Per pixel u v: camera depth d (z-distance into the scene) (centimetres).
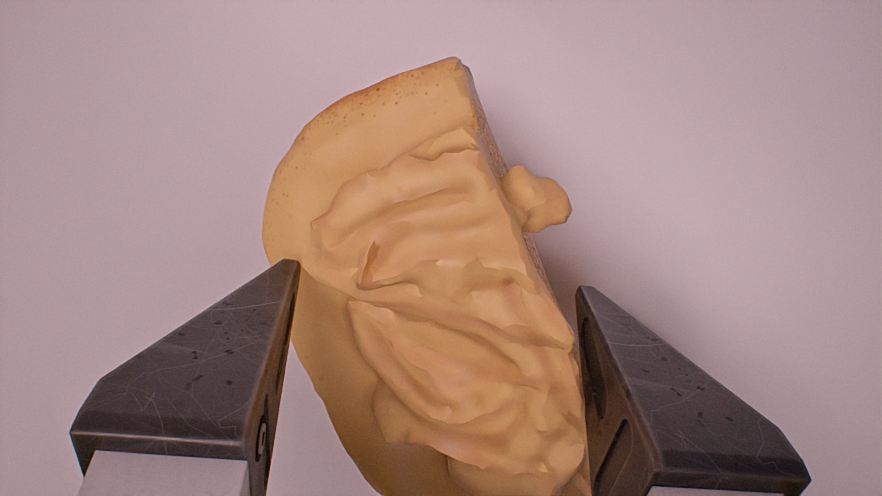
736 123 21.5
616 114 22.1
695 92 21.6
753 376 22.5
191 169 24.5
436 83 15.6
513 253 13.9
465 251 13.9
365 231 14.3
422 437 16.8
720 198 21.9
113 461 10.7
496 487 17.3
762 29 21.1
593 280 22.9
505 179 15.4
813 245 21.7
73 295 25.9
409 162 14.5
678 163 22.0
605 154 22.3
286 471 25.6
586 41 21.9
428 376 16.2
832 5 20.7
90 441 10.6
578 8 21.8
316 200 16.4
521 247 14.0
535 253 18.5
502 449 15.9
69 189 25.4
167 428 10.8
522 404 15.3
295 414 25.2
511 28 22.2
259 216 24.4
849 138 21.1
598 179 22.4
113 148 24.9
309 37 23.2
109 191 25.1
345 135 15.9
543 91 22.3
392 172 14.6
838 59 20.8
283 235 16.9
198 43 23.9
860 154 21.1
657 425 12.3
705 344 22.6
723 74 21.4
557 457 15.3
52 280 26.0
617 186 22.4
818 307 21.9
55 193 25.5
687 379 13.7
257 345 13.0
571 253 22.9
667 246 22.4
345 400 17.9
